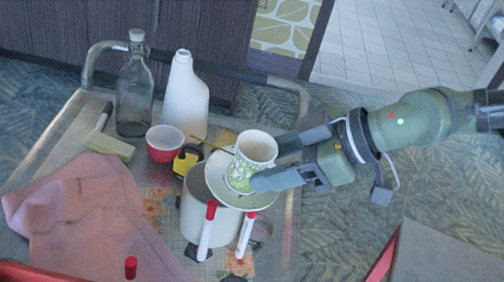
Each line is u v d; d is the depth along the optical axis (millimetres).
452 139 2902
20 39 2410
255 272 720
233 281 697
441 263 821
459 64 3868
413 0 4973
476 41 4068
